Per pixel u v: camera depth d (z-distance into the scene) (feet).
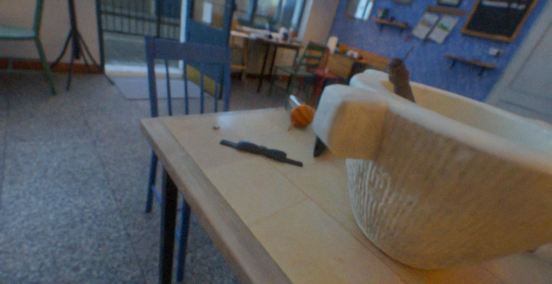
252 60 12.627
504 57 10.131
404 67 0.920
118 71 9.496
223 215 1.220
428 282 1.158
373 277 1.108
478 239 0.831
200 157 1.606
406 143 0.814
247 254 1.059
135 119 6.610
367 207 1.127
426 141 0.758
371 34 14.038
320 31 15.386
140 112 7.027
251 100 10.318
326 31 15.751
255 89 11.909
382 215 1.046
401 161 0.846
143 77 9.620
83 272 3.027
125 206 4.042
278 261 1.062
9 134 4.895
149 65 3.070
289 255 1.103
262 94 11.459
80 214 3.716
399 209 0.949
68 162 4.609
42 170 4.289
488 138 0.681
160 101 8.021
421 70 12.424
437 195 0.803
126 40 14.385
